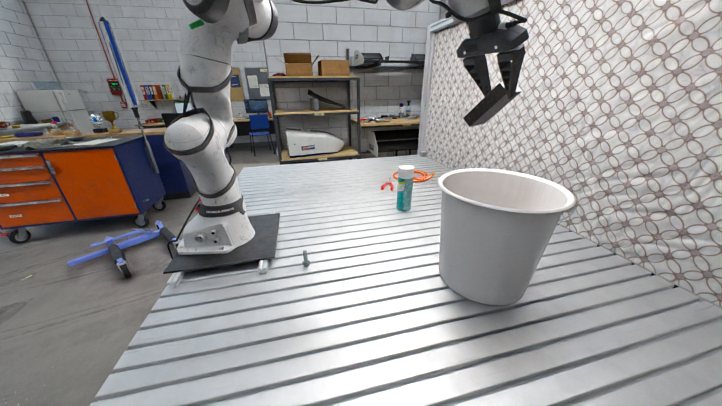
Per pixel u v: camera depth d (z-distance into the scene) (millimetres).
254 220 940
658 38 624
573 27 812
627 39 683
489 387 431
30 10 4758
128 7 5088
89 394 1236
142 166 2753
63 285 1947
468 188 713
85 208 2496
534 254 523
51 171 2284
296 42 3472
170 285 654
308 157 3505
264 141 6766
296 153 3475
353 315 572
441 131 1643
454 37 1408
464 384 435
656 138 649
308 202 1147
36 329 1582
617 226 754
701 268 595
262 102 6155
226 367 468
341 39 3592
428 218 992
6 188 2270
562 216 917
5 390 1252
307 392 427
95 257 2189
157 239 2544
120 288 1912
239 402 414
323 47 3576
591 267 710
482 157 1295
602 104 758
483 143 1276
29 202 2338
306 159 3497
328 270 722
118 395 432
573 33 814
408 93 4138
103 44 5213
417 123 3668
